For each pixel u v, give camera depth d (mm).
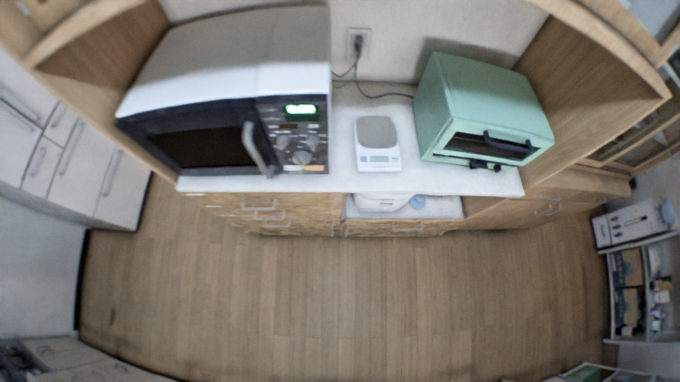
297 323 1354
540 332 1230
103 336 1274
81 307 1340
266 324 1353
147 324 1332
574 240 1443
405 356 1265
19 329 681
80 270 1413
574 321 1215
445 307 1354
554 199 721
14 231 789
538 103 490
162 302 1390
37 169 656
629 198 1193
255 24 462
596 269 1335
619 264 1119
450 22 525
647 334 625
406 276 1432
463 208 1066
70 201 919
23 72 459
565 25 342
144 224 1584
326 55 407
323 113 400
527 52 530
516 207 942
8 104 428
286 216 978
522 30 475
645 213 855
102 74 335
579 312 1233
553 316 1257
